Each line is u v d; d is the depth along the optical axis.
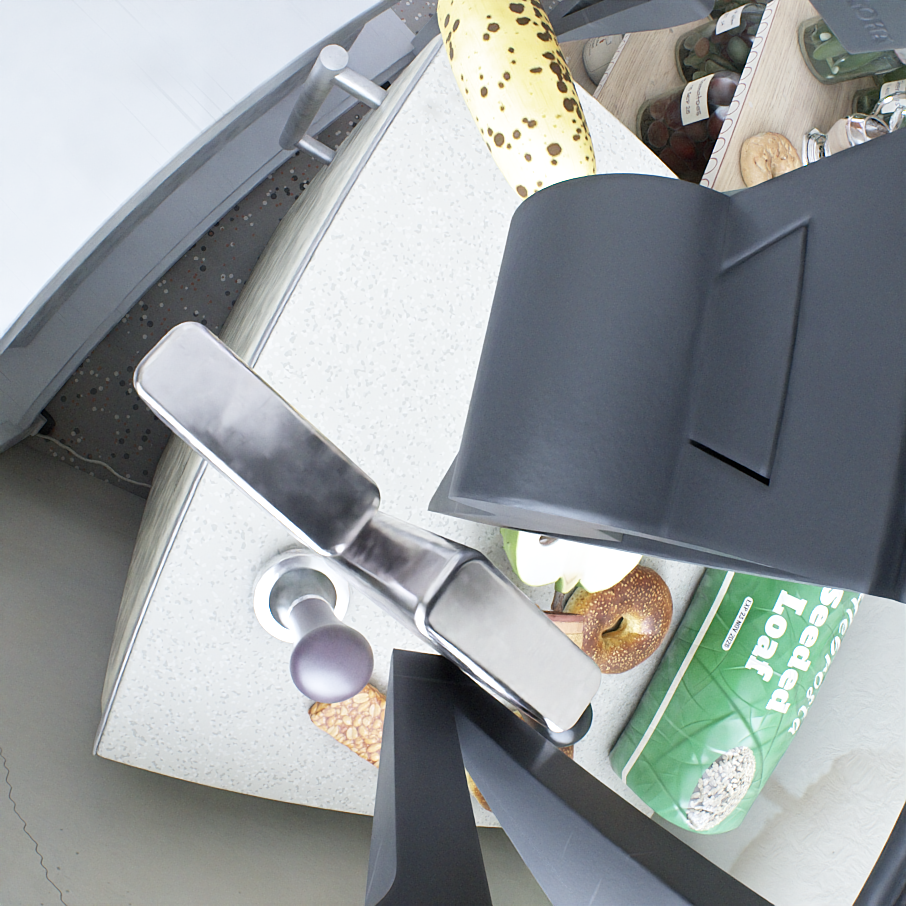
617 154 0.371
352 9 0.397
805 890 0.395
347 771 0.379
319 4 0.386
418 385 0.346
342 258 0.313
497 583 0.073
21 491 0.755
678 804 0.395
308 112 0.450
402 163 0.315
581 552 0.342
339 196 0.320
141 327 1.005
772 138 0.464
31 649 0.449
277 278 0.393
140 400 1.030
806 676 0.387
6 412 0.751
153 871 0.301
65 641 0.496
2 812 0.268
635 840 0.061
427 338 0.342
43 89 0.320
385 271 0.324
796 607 0.390
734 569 0.058
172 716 0.321
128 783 0.369
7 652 0.422
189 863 0.326
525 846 0.070
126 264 0.788
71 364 0.795
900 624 0.447
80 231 0.358
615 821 0.065
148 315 1.006
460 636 0.071
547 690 0.080
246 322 0.467
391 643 0.372
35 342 0.752
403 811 0.059
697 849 0.511
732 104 0.493
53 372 0.772
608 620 0.413
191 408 0.070
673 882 0.054
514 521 0.053
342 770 0.377
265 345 0.308
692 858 0.058
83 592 0.606
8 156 0.322
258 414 0.073
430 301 0.339
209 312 1.052
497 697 0.418
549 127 0.146
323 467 0.076
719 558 0.060
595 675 0.085
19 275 0.345
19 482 0.779
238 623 0.328
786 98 0.501
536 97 0.143
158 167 0.371
